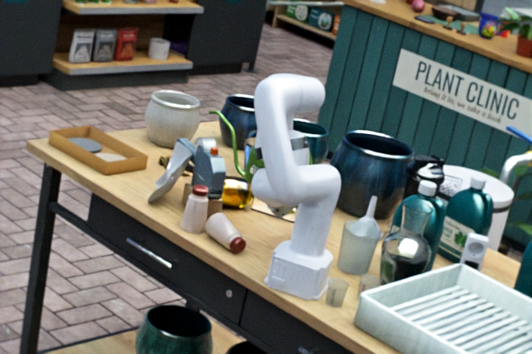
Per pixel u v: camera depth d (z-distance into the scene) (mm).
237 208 2889
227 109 3321
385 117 5993
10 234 4502
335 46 6176
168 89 7025
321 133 3272
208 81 7407
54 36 6421
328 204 2438
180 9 6916
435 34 5696
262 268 2562
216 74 7625
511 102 5446
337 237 2842
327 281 2555
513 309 2542
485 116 5558
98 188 2845
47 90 6482
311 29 9211
